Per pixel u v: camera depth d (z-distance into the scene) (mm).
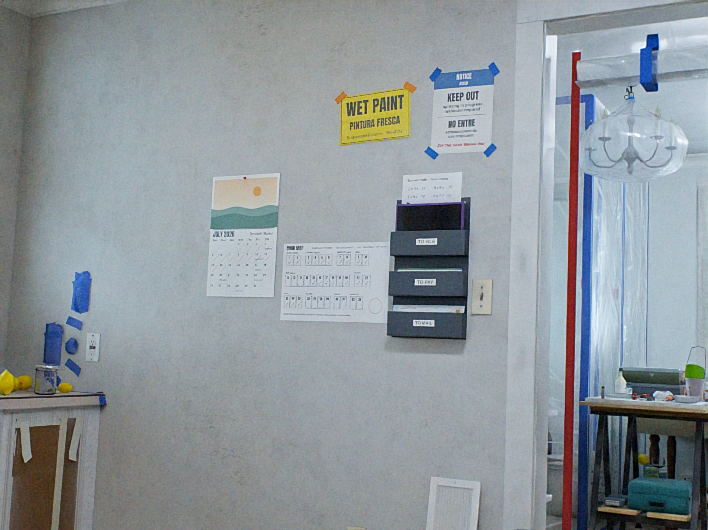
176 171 3653
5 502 3290
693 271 6625
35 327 3928
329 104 3349
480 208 3034
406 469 3063
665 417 4660
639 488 4571
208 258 3535
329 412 3221
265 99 3485
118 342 3704
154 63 3764
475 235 3032
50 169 3982
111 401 3690
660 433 5739
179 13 3729
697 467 4505
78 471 3602
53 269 3913
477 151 3058
